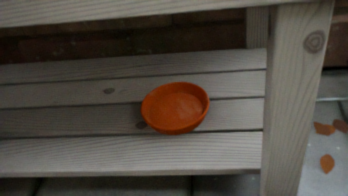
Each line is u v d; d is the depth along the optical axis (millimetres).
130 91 830
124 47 1054
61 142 737
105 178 874
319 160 825
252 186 799
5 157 727
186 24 998
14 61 1142
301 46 368
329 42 984
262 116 711
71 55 1095
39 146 737
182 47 1048
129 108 786
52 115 806
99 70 912
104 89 850
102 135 744
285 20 348
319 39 360
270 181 543
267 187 555
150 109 762
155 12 343
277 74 396
